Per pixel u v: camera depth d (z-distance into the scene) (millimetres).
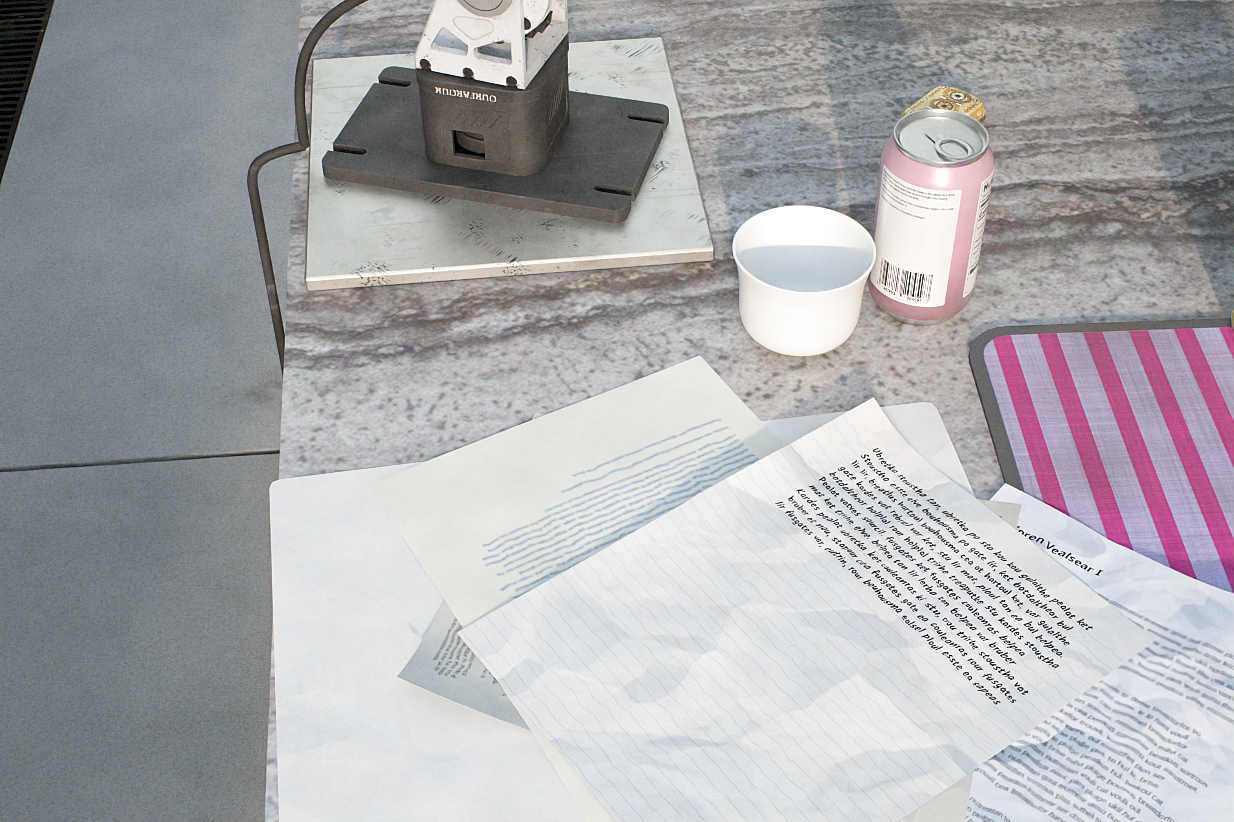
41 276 2547
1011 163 1182
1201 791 804
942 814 798
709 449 976
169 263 2568
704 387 1015
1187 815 795
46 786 1893
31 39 3039
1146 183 1165
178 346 2431
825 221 1041
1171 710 834
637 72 1245
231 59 2982
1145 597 888
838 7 1334
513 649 870
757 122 1218
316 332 1053
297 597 898
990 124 1216
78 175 2733
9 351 2424
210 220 2645
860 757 820
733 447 977
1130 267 1098
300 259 1106
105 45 3019
